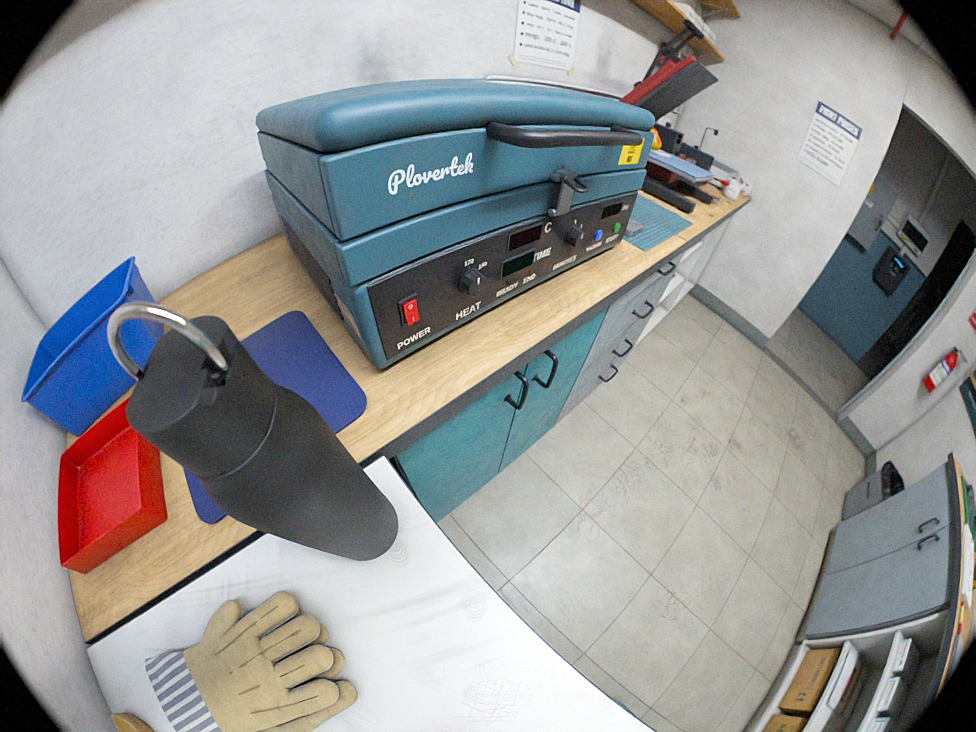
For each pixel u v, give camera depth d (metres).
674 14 0.587
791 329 2.029
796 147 0.948
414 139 0.214
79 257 0.266
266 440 0.098
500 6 0.495
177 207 0.407
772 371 1.684
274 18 0.267
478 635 0.225
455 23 0.490
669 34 0.833
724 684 0.636
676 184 1.025
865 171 0.655
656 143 0.878
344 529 0.162
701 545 1.037
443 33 0.500
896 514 0.523
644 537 1.075
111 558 0.179
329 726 0.148
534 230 0.392
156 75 0.190
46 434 0.196
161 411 0.064
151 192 0.341
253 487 0.097
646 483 1.218
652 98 0.725
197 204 0.440
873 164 0.586
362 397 0.367
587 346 0.832
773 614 0.785
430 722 0.167
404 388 0.383
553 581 0.978
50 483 0.170
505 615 0.237
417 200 0.259
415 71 0.551
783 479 1.201
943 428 0.504
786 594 0.829
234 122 0.385
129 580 0.174
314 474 0.121
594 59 0.795
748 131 1.130
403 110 0.190
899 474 0.743
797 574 0.877
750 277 1.648
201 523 0.249
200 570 0.220
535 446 1.312
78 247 0.254
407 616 0.231
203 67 0.253
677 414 1.441
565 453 1.298
